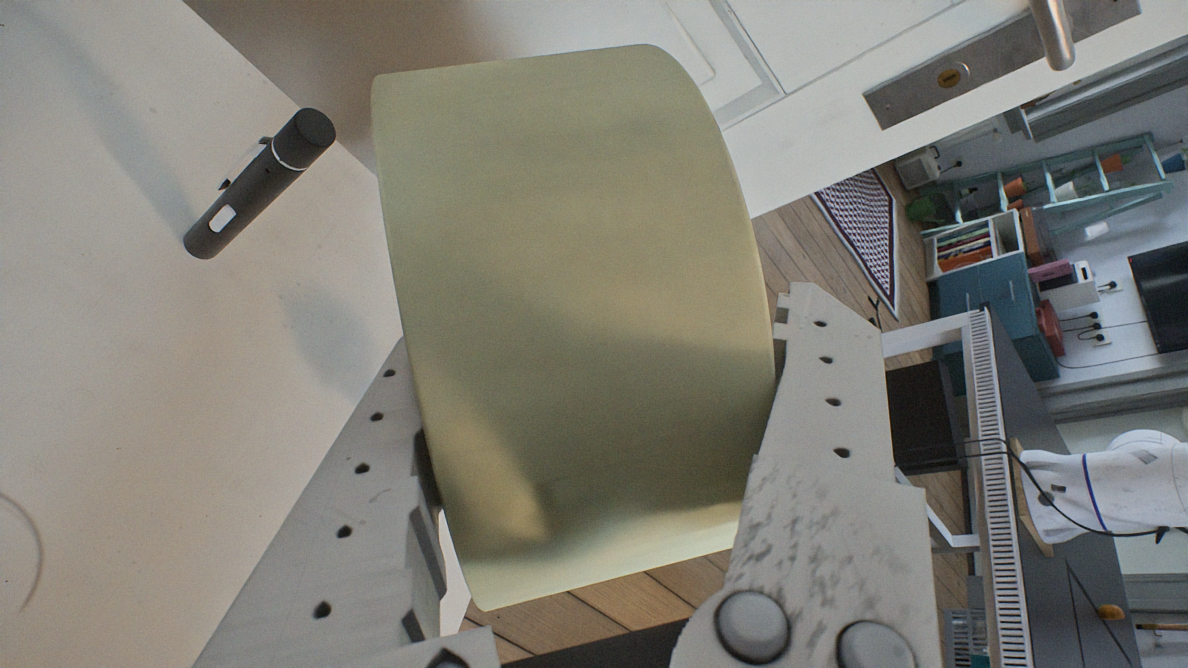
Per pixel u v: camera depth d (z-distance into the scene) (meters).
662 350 0.089
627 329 0.088
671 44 0.577
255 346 0.308
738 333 0.091
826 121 0.593
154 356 0.276
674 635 0.062
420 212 0.086
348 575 0.071
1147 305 3.536
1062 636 1.365
